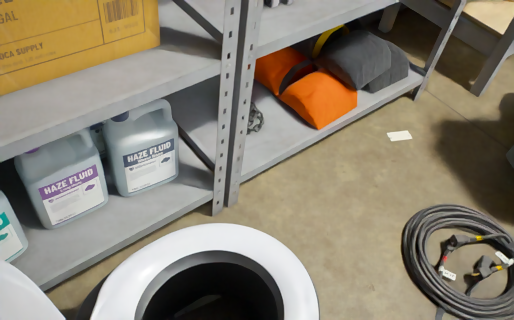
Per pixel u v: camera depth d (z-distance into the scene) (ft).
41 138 2.591
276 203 4.685
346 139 5.380
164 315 3.811
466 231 4.707
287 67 5.109
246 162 4.475
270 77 5.052
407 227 4.605
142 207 4.020
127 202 4.037
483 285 4.325
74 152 3.502
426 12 6.250
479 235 4.691
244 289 3.598
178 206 4.065
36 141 2.583
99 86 2.839
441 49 5.401
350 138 5.398
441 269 4.279
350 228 4.583
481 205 4.949
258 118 4.860
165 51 3.128
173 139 3.842
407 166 5.204
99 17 2.731
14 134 2.523
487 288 4.309
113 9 2.752
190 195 4.155
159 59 3.067
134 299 2.588
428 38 6.939
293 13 3.598
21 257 3.605
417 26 7.124
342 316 3.985
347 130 5.479
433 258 4.458
